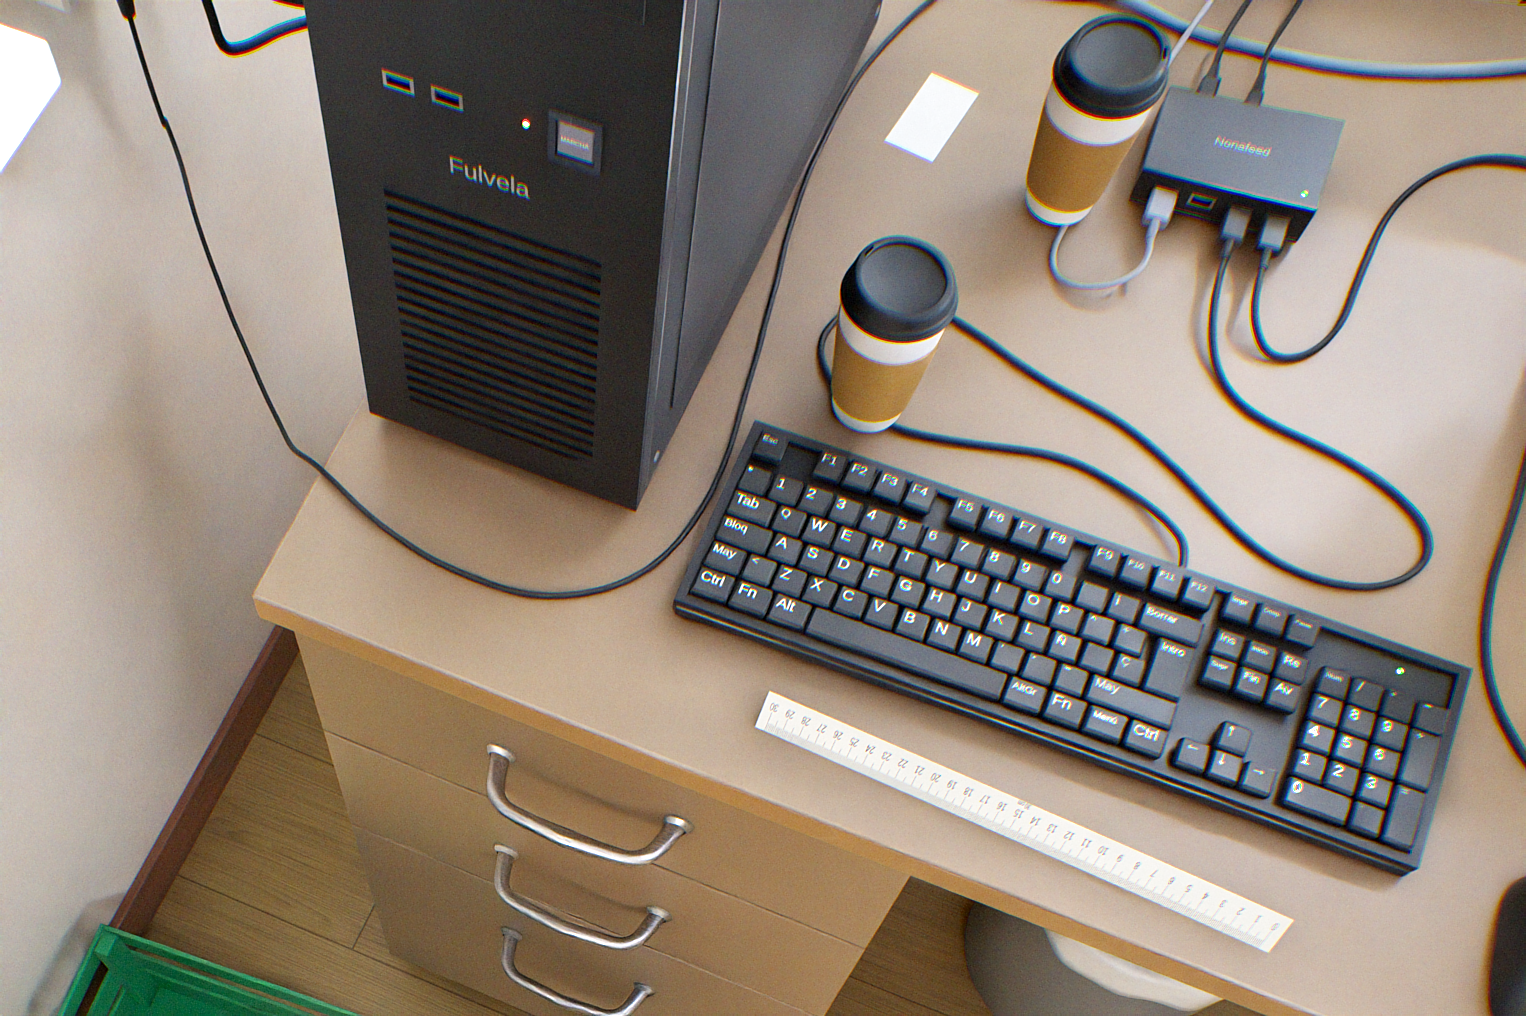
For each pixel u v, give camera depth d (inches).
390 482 36.91
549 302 30.91
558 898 47.38
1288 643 34.26
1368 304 37.78
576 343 31.59
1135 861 32.86
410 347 34.11
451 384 34.63
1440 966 32.64
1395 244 38.27
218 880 65.45
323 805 66.39
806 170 39.45
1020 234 38.68
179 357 49.60
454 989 63.72
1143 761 33.46
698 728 34.76
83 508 47.80
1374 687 33.65
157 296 46.88
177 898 65.25
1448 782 33.91
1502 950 32.27
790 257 38.62
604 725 34.85
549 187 28.05
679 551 36.15
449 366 34.05
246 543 60.03
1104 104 34.68
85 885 58.60
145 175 43.65
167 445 51.16
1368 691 33.62
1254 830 33.68
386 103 27.86
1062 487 36.41
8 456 42.98
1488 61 39.37
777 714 34.31
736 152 30.66
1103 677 33.93
